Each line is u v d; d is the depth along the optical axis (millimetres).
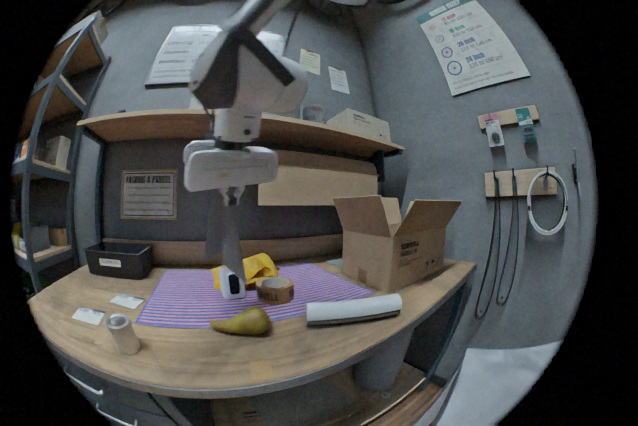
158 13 556
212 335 307
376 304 380
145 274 528
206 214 822
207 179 333
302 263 901
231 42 148
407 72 973
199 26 724
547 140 252
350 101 1200
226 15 804
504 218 526
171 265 713
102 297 274
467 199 727
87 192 512
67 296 158
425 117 924
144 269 520
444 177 853
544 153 285
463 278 509
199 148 311
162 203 725
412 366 827
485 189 629
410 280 560
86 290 253
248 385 189
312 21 1100
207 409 325
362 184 922
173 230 749
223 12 791
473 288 634
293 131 805
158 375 142
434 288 487
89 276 338
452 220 808
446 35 597
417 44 827
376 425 426
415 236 565
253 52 171
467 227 722
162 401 131
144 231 681
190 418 156
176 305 393
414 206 463
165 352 207
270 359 259
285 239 965
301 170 785
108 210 585
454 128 760
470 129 671
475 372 116
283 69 209
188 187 313
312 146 1027
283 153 771
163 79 680
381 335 315
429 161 937
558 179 199
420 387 613
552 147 230
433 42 705
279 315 425
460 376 129
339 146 1018
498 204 560
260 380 202
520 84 307
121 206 621
